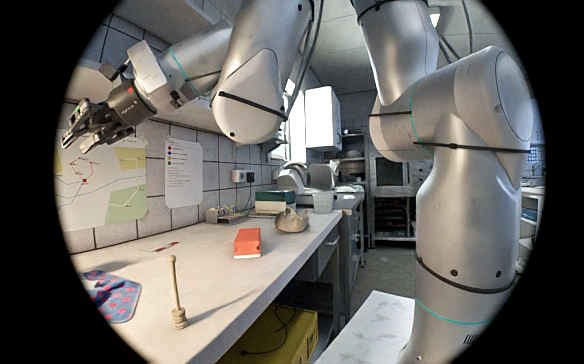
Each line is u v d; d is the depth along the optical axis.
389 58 0.286
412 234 3.000
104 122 0.322
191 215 0.960
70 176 0.515
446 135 0.219
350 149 3.892
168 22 0.712
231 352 0.781
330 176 1.526
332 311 1.332
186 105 0.682
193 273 0.462
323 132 2.518
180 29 0.762
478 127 0.193
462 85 0.197
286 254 0.581
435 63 0.291
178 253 0.589
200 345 0.245
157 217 0.797
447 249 0.216
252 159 1.466
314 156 2.908
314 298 1.488
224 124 0.277
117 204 0.653
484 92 0.176
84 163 0.558
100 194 0.602
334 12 1.857
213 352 0.255
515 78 0.187
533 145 2.816
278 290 0.447
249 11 0.266
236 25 0.279
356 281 2.127
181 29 0.763
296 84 0.320
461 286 0.201
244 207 1.356
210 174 1.089
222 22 0.346
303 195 1.429
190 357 0.221
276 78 0.286
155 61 0.302
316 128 2.549
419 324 0.246
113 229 0.634
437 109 0.227
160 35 0.780
